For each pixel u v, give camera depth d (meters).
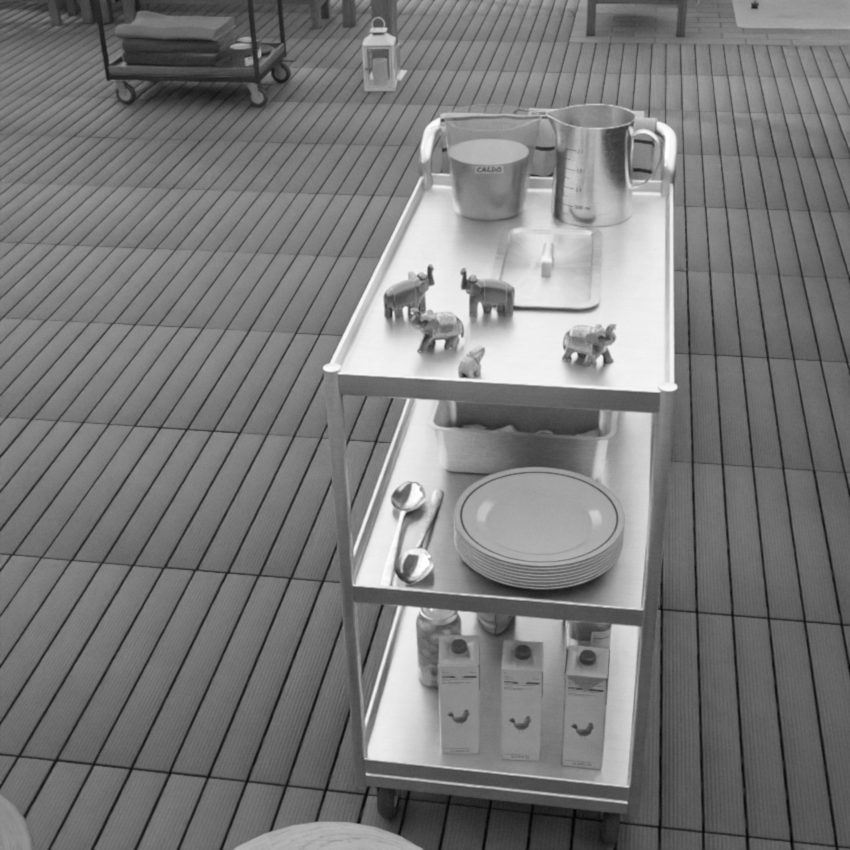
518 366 1.774
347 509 1.837
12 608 2.766
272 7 7.764
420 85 6.197
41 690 2.538
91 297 4.172
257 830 2.214
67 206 4.889
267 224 4.673
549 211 2.279
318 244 4.494
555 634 2.391
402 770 2.096
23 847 1.377
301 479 3.182
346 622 1.945
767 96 5.885
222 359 3.753
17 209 4.878
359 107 5.908
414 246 2.156
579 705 2.029
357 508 3.062
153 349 3.822
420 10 7.581
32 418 3.492
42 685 2.551
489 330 1.874
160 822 2.236
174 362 3.745
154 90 6.249
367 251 4.428
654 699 2.469
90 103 6.083
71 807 2.279
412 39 6.982
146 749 2.390
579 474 2.079
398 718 2.210
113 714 2.473
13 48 7.049
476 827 2.207
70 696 2.521
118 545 2.957
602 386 1.667
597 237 2.150
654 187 2.332
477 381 1.690
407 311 1.918
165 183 5.085
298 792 2.287
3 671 2.590
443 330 1.804
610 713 2.206
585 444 2.128
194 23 6.034
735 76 6.184
